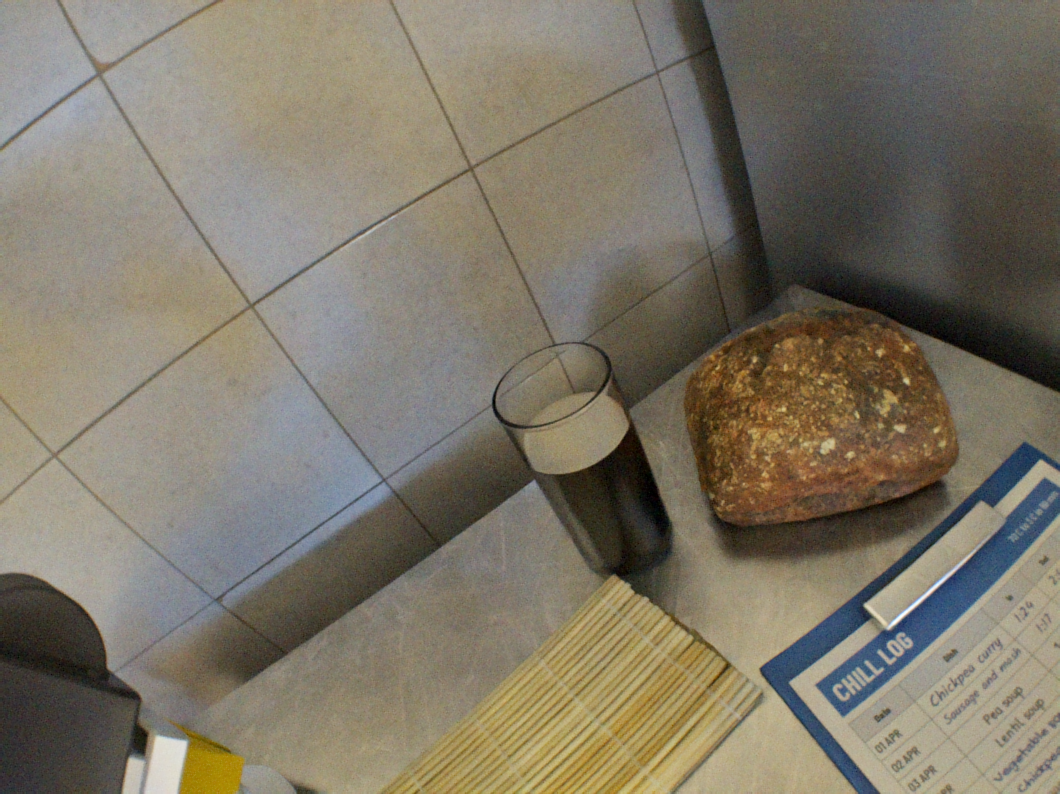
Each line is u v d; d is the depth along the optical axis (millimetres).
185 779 129
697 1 485
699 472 379
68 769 98
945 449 303
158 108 329
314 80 373
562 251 529
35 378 349
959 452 335
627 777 265
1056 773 181
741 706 274
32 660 103
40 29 264
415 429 530
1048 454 303
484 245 491
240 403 441
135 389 394
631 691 304
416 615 406
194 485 445
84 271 344
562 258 532
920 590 273
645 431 460
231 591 499
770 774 248
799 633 298
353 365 477
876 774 223
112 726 110
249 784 323
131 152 331
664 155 539
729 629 317
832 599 304
